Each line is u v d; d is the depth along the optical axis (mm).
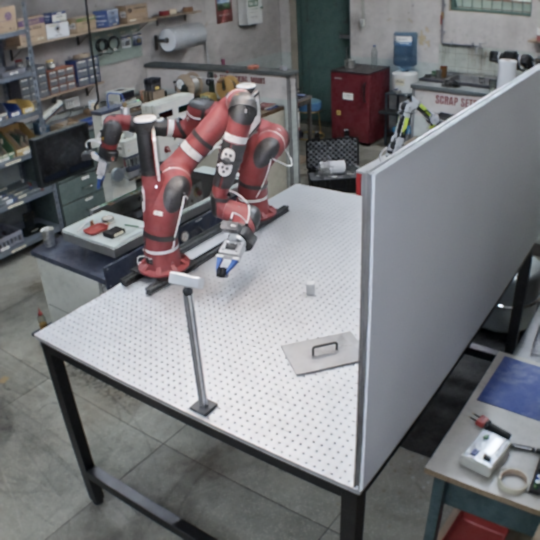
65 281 3106
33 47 4840
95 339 2096
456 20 6197
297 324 2125
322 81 7692
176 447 2860
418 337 1500
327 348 1977
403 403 1536
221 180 2362
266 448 1601
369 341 1239
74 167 3101
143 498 2296
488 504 1617
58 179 3038
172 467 2743
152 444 2882
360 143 7028
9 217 5087
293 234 2776
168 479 2676
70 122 4825
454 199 1483
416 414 1664
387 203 1147
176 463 2765
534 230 2523
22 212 5187
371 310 1206
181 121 2993
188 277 1542
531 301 3344
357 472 1436
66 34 4810
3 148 4577
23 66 4814
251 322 2151
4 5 4499
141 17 5414
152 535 2393
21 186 4859
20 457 2805
